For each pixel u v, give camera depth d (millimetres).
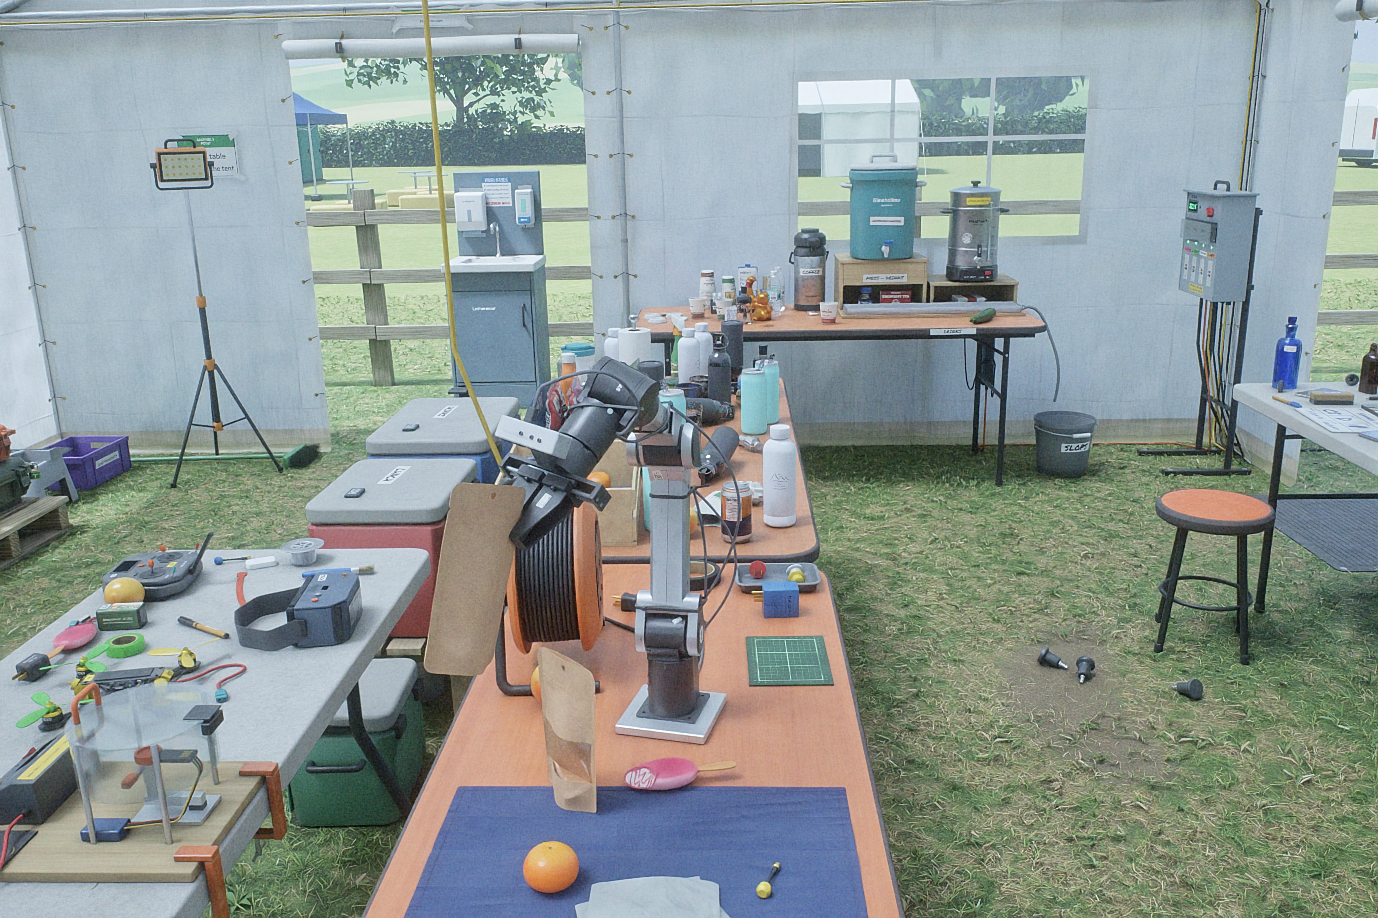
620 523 2417
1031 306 5239
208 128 5620
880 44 5406
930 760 2987
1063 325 5740
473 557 1206
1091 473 5331
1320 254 4866
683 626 1651
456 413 3790
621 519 2415
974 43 5388
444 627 1196
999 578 4166
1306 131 4966
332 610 1970
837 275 5448
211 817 1465
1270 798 2788
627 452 1573
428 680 3329
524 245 7009
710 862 1372
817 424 5923
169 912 1310
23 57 5560
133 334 5918
